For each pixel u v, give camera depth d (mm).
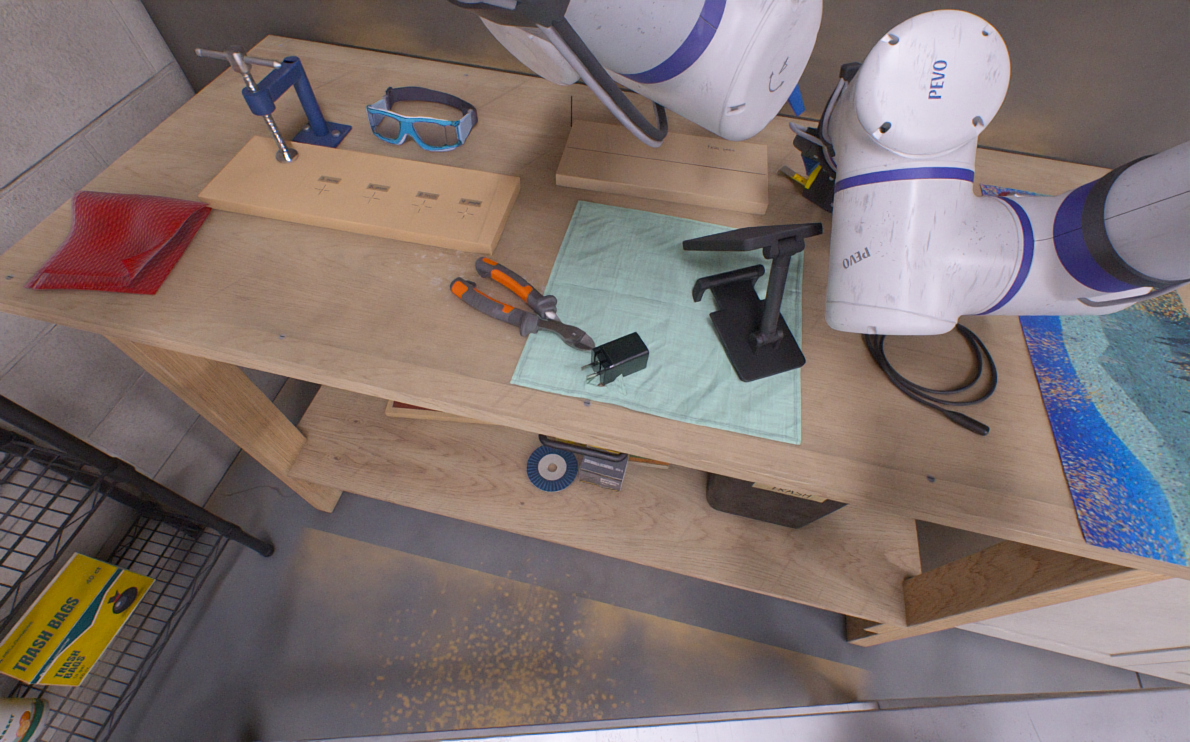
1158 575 615
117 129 977
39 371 934
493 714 1149
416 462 1183
